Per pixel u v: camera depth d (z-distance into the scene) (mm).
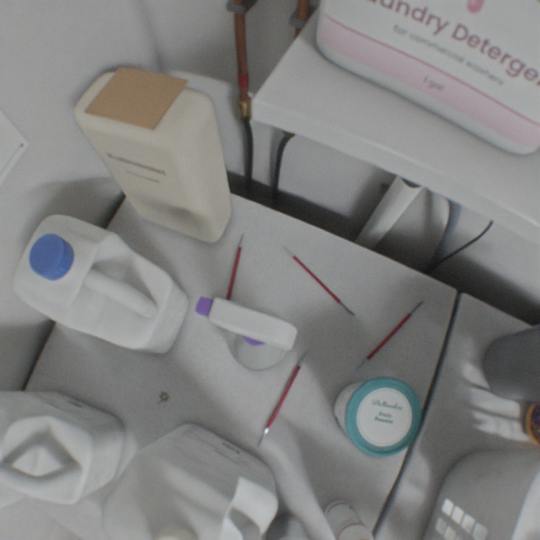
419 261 862
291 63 213
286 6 378
